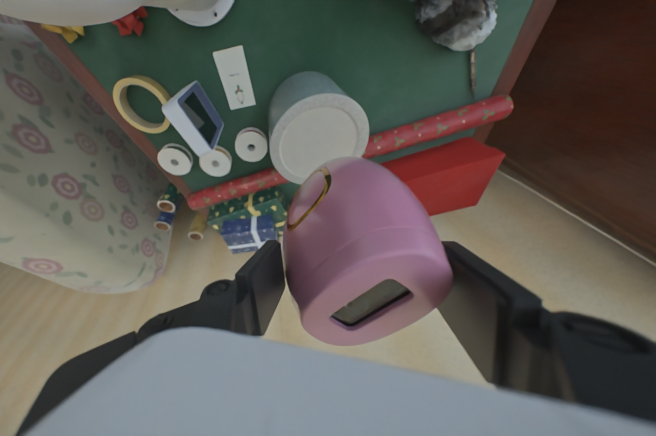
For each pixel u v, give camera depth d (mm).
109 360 55
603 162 385
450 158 404
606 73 354
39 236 365
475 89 358
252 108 371
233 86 342
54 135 435
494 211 523
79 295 849
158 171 829
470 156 385
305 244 94
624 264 379
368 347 420
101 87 338
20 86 398
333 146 286
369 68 330
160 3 149
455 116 358
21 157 361
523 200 518
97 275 467
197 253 786
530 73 460
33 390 611
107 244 478
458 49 291
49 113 440
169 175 479
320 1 271
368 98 364
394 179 91
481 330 55
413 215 71
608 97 358
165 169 440
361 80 342
